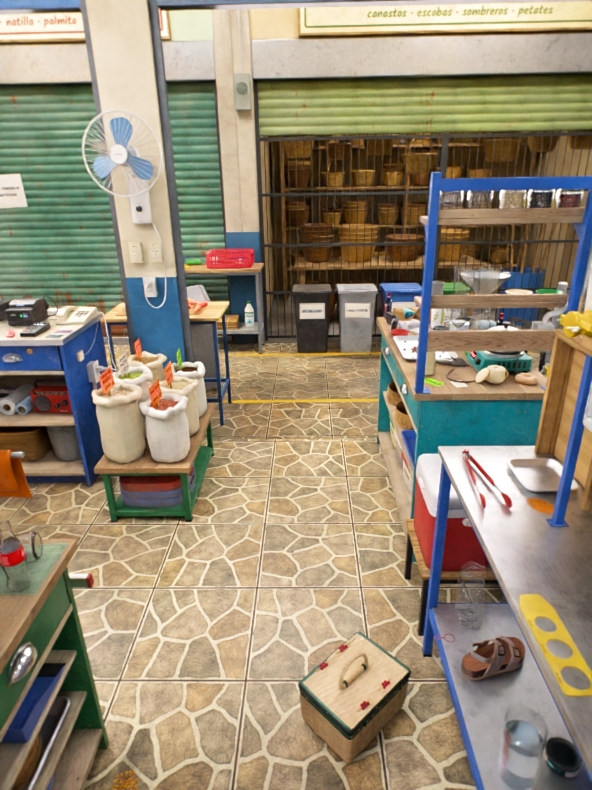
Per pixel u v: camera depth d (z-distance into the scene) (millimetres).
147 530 2635
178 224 3031
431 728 1671
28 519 2736
